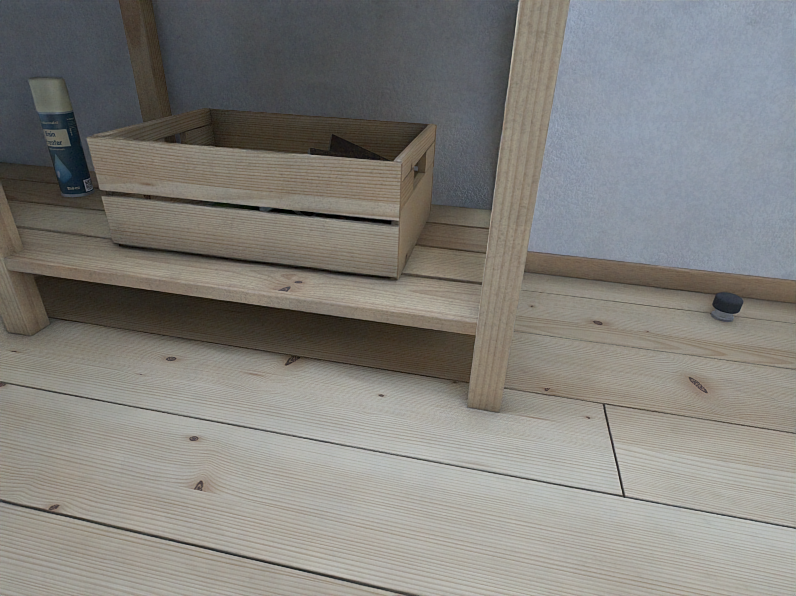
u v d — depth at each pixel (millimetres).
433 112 866
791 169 794
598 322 801
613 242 906
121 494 481
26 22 942
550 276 946
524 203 479
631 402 629
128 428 559
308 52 863
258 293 596
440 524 464
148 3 849
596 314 824
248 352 695
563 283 922
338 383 642
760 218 837
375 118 891
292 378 648
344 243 617
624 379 670
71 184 873
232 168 602
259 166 593
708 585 421
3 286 676
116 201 658
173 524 455
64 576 409
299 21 843
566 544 451
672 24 739
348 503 481
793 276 869
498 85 825
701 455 553
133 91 962
